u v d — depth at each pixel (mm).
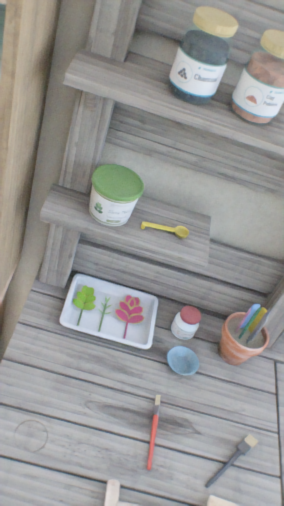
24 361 1145
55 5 867
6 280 1233
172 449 1106
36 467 996
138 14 882
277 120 893
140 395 1169
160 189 1152
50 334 1211
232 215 1174
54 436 1047
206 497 1046
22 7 679
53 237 1197
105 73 842
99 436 1073
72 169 1058
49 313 1251
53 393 1111
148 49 942
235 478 1090
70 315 1258
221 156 1048
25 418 1057
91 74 827
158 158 1073
